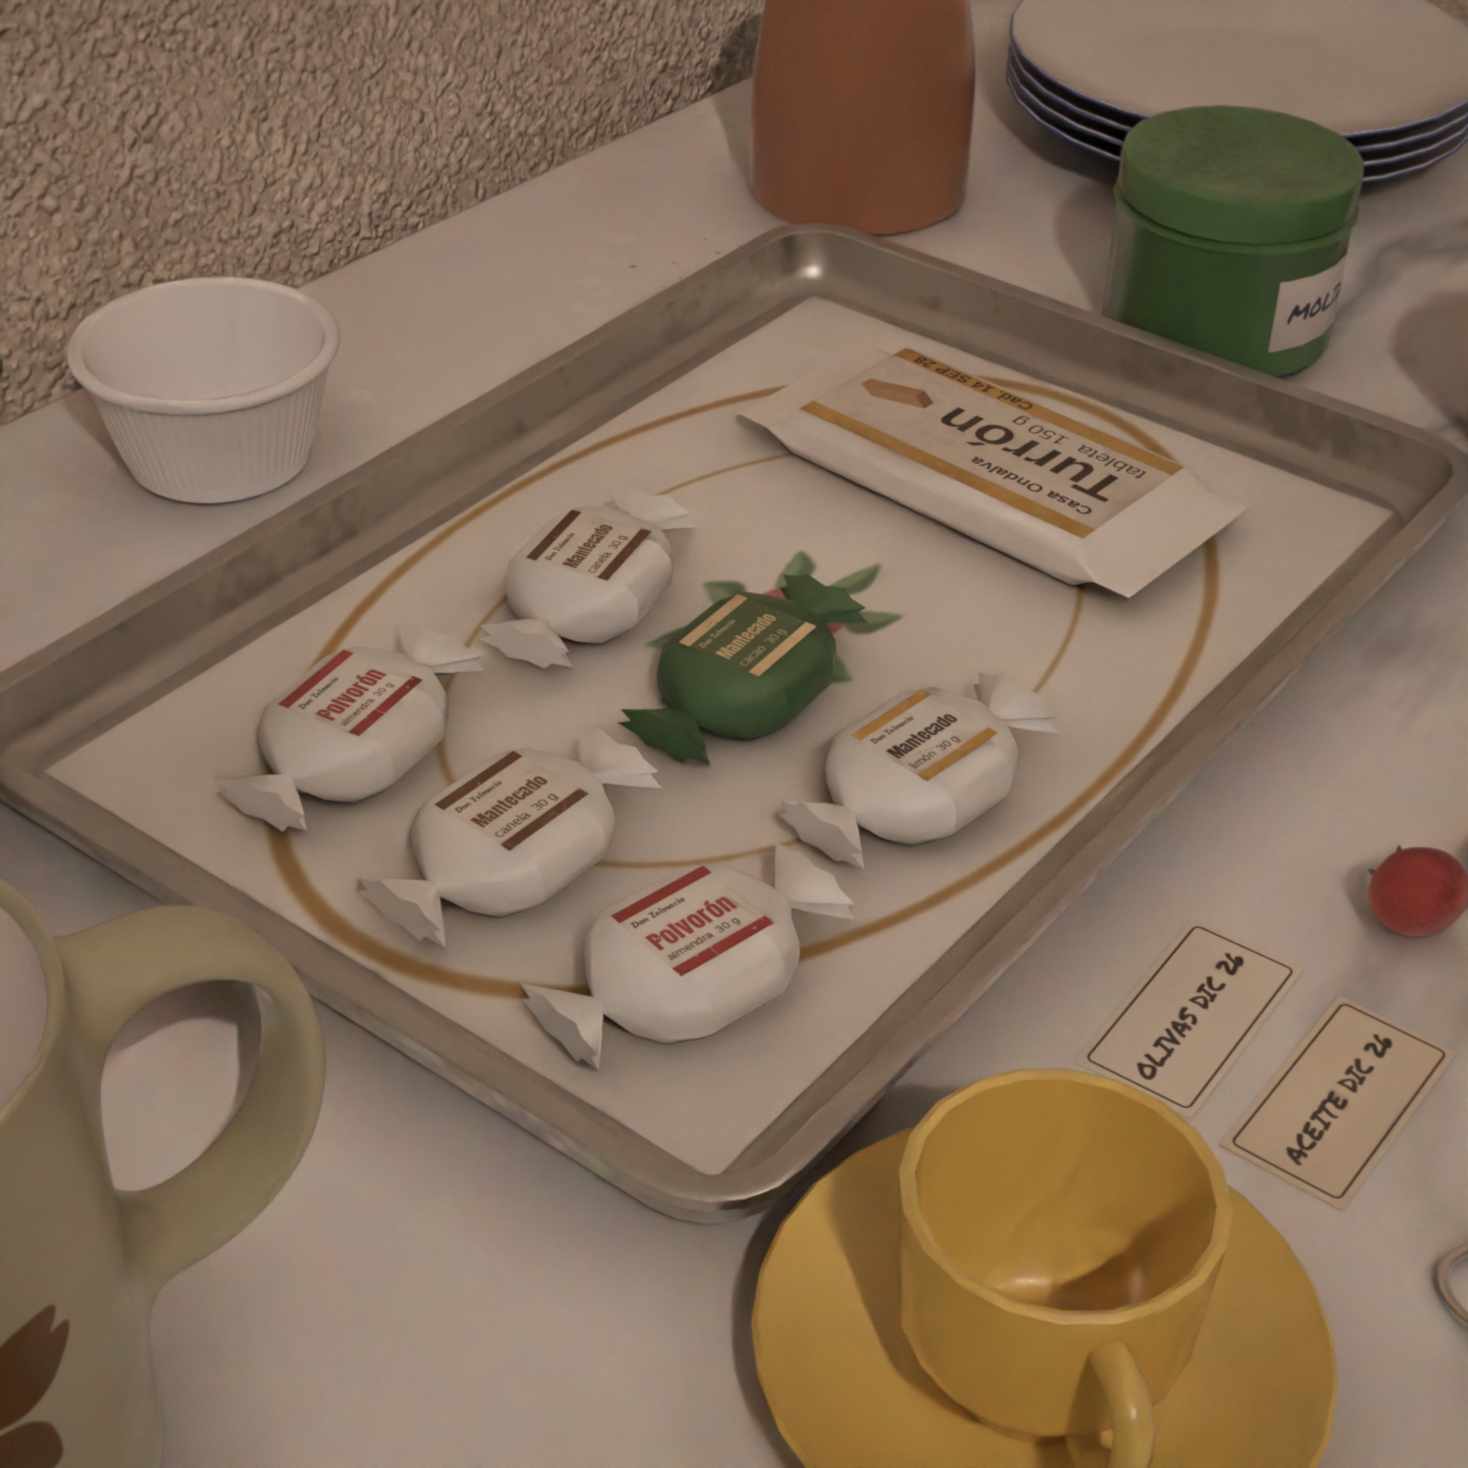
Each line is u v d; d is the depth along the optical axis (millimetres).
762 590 681
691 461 737
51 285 771
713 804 604
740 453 741
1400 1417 464
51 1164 376
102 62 750
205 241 816
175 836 590
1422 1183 512
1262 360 784
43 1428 395
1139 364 771
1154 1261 462
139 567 690
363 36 834
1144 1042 543
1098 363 780
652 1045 536
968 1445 450
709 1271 489
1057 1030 547
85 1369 402
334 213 859
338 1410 460
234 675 644
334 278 837
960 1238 469
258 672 645
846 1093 500
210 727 626
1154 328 787
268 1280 485
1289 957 568
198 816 597
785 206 875
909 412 731
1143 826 576
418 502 710
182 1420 458
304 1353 471
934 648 660
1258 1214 480
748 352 793
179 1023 543
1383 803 615
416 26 853
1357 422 731
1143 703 642
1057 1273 473
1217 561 698
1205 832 604
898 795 580
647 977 525
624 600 649
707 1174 506
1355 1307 485
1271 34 971
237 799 588
